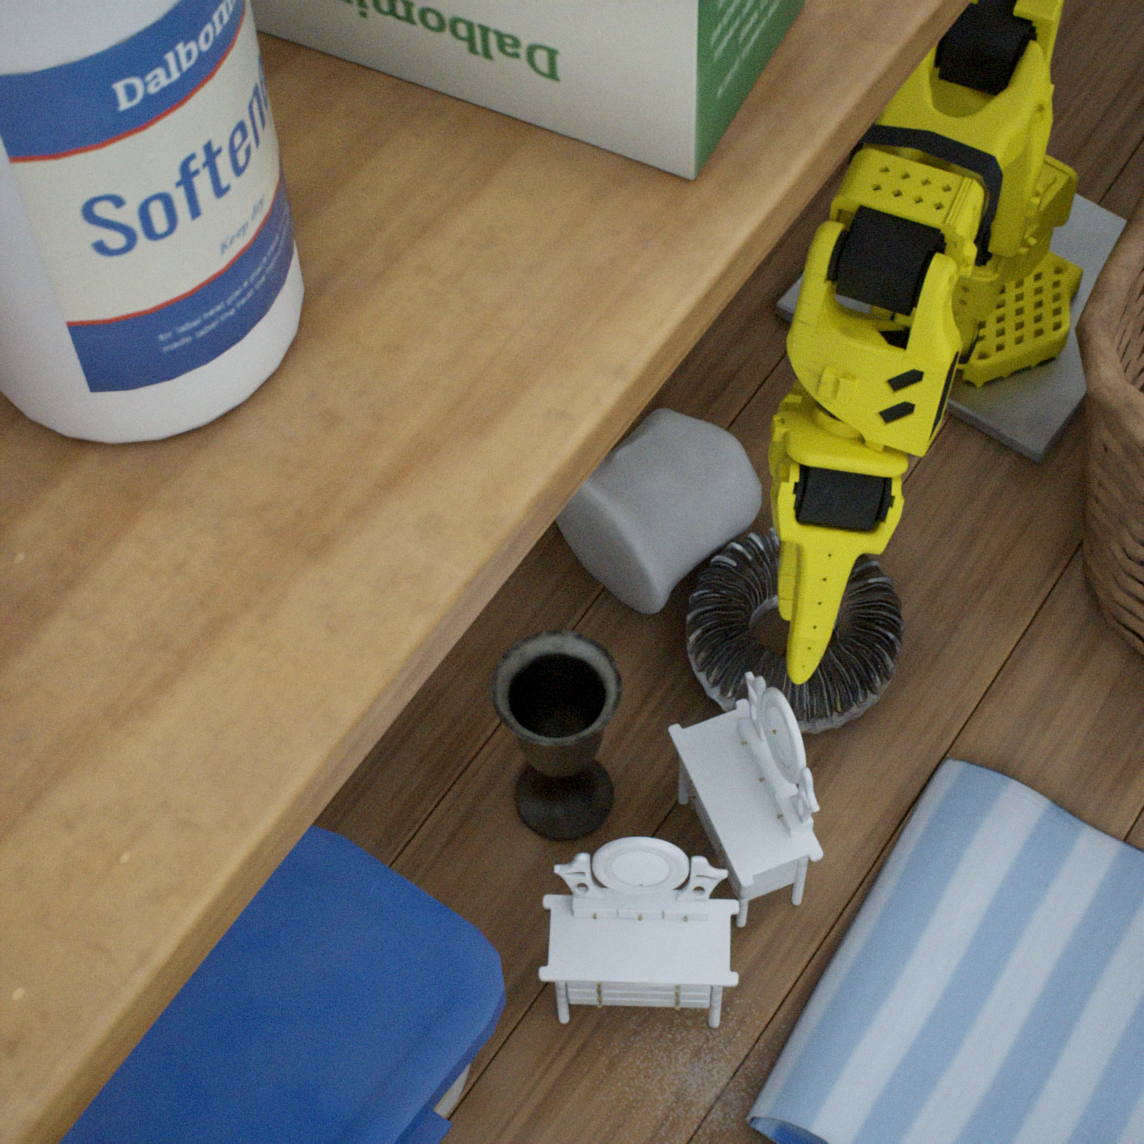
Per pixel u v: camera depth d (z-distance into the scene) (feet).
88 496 1.717
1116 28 4.030
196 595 1.667
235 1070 2.648
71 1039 1.483
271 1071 2.647
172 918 1.529
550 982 3.084
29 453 1.740
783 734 2.883
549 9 1.770
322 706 1.614
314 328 1.797
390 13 1.868
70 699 1.622
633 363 1.771
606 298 1.805
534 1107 2.988
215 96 1.487
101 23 1.357
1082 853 3.127
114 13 1.358
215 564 1.681
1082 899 3.095
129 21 1.372
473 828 3.212
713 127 1.854
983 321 3.558
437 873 3.176
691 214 1.850
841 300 3.656
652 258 1.826
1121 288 2.879
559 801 3.182
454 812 3.226
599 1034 3.041
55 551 1.691
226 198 1.565
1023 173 3.087
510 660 2.969
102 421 1.700
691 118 1.800
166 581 1.674
